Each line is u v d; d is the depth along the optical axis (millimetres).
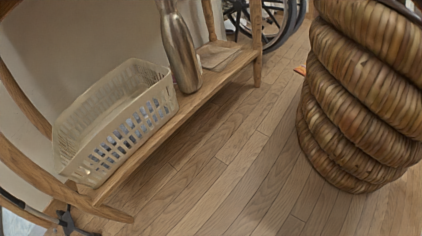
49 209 337
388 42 94
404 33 63
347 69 184
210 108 638
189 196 420
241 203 383
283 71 728
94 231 351
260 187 403
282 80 683
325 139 301
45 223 310
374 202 258
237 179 431
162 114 379
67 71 322
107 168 294
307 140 393
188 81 384
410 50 65
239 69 482
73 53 316
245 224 343
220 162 477
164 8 262
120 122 261
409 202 171
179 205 405
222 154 494
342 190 327
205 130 569
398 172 168
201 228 353
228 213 371
